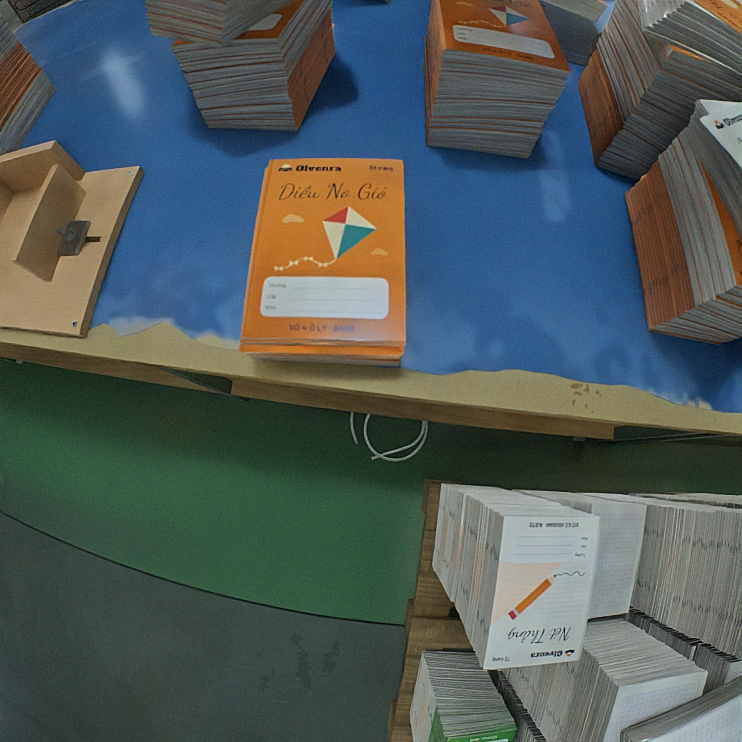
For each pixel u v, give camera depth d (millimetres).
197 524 1123
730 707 260
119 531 1112
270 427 1187
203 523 1124
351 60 561
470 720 596
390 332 377
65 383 1219
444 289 466
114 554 1095
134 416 1194
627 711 353
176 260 478
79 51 626
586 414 434
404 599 1077
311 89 514
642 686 360
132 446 1173
